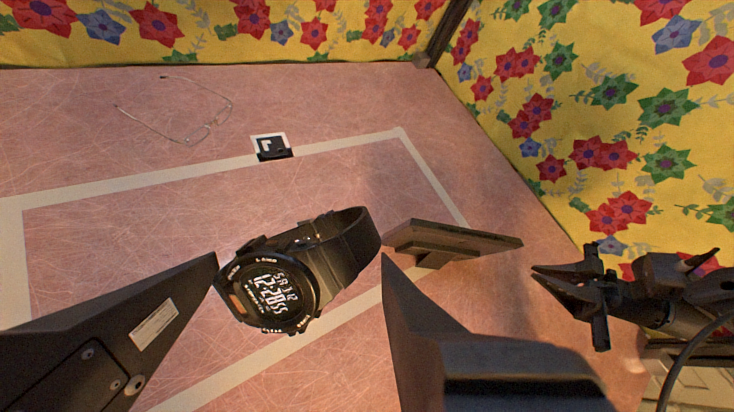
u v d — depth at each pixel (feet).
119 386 0.269
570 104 1.962
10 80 1.339
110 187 1.256
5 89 1.311
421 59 2.643
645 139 1.682
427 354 0.178
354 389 1.192
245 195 1.461
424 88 2.605
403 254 1.615
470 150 2.363
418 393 0.207
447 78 2.781
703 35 1.397
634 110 1.698
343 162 1.807
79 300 1.030
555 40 1.914
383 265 0.353
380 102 2.263
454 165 2.187
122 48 1.541
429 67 2.797
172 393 0.992
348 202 1.664
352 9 2.012
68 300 1.020
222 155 1.531
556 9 1.864
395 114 2.253
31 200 1.131
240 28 1.743
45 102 1.345
